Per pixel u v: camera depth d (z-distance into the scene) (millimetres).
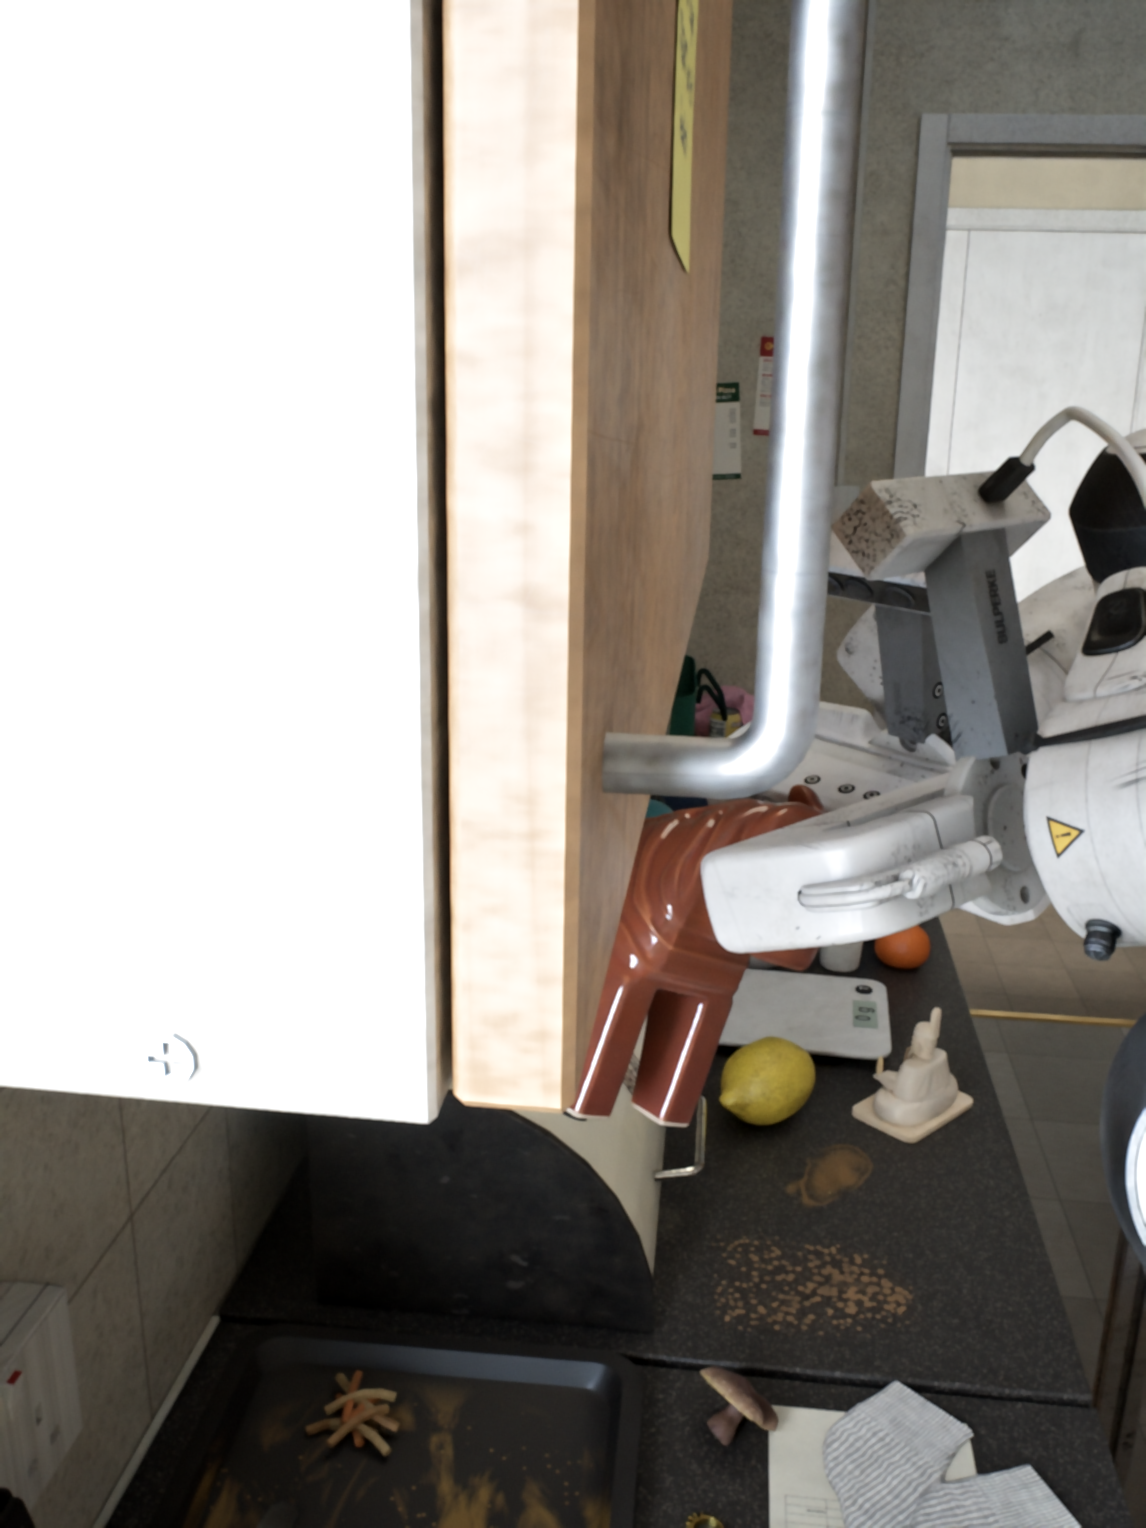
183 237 167
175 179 165
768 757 210
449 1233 940
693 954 615
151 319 171
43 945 199
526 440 171
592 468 179
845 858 438
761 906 460
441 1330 946
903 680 669
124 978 199
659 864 616
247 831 189
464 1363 896
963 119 2787
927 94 2794
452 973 196
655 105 248
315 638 180
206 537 178
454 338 169
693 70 353
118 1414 805
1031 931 3922
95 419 175
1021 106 2778
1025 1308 977
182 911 194
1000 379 4616
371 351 168
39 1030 203
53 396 175
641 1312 942
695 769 212
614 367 200
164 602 181
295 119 161
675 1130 1199
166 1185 861
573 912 190
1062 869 434
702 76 412
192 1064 200
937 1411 871
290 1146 1110
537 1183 920
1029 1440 855
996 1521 787
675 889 603
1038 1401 897
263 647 181
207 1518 782
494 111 160
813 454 196
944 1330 954
